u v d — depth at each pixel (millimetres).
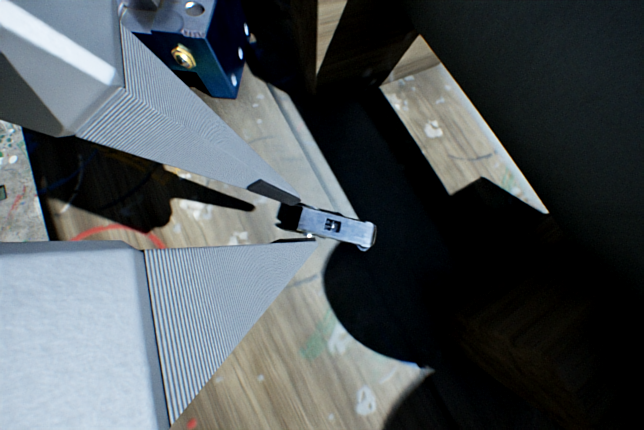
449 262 150
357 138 165
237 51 155
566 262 101
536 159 74
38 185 135
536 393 77
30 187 821
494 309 97
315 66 127
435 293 141
